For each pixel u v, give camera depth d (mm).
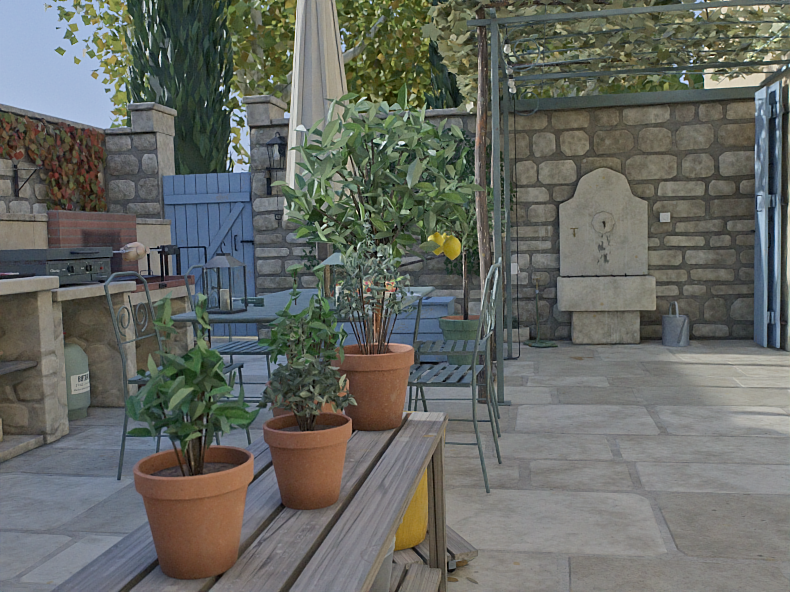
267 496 1359
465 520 2837
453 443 3129
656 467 3408
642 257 7298
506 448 3777
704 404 4610
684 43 5701
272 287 8022
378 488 1385
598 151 7352
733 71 6531
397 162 2572
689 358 6274
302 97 3661
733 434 3916
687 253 7292
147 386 1021
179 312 5941
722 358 6229
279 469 1286
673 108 7222
